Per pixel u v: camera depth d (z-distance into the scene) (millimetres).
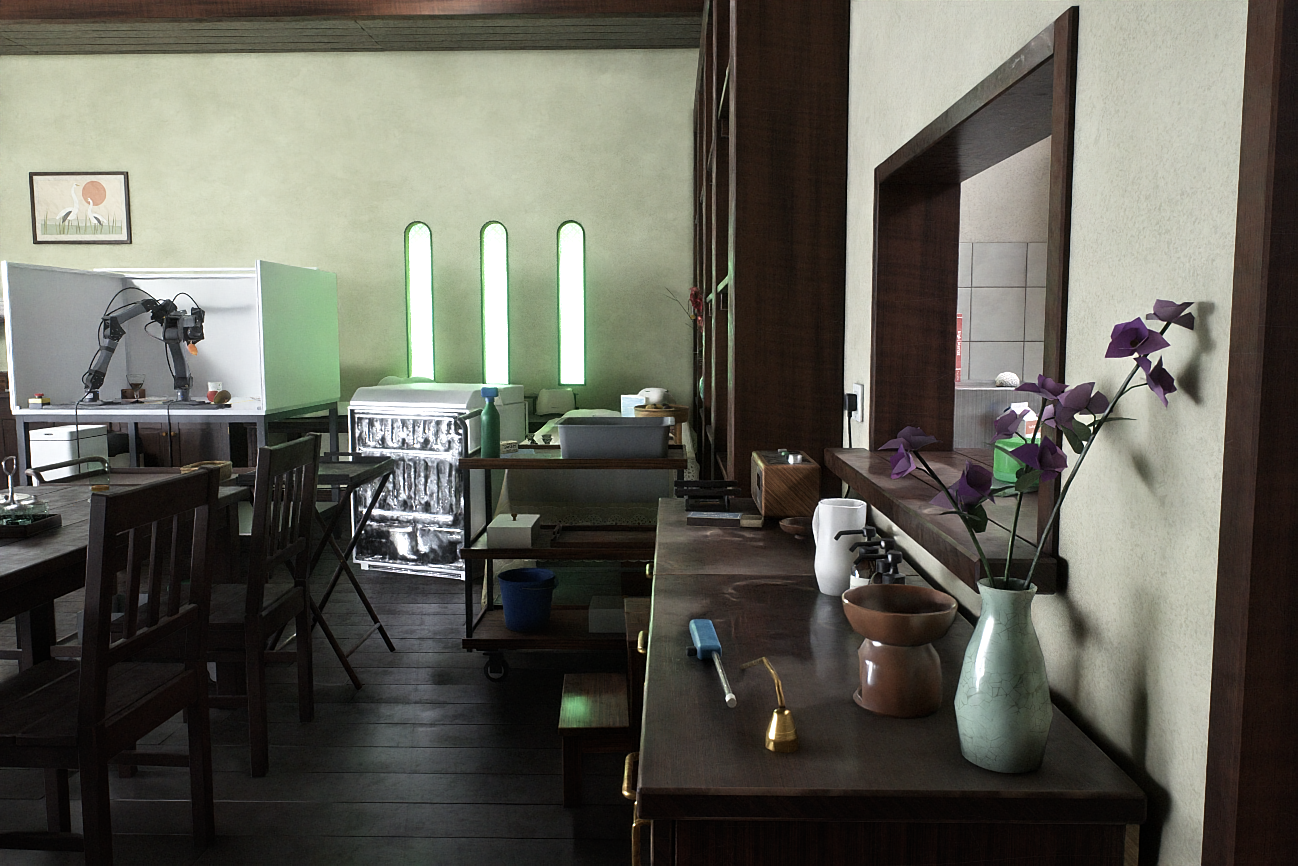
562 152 6614
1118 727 920
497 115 6602
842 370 2376
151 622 2079
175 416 4845
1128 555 899
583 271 6682
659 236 6651
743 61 2311
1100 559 958
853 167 2256
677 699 1033
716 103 3334
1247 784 713
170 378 5874
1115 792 822
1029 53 1124
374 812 2499
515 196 6650
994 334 2704
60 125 6683
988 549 1083
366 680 3457
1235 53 729
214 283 5806
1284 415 687
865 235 2117
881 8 1956
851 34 2281
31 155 6708
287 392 5068
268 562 2711
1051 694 1082
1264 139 677
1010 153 1621
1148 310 862
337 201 6685
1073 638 1022
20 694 2124
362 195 6676
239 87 6628
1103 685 951
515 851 2308
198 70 6624
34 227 6735
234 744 2917
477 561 4862
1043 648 1105
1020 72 1153
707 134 4357
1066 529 1040
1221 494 730
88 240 6735
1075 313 1017
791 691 1055
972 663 866
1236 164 727
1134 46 888
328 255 6722
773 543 1807
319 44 6413
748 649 1197
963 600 1407
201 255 6744
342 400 6816
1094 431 825
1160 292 841
